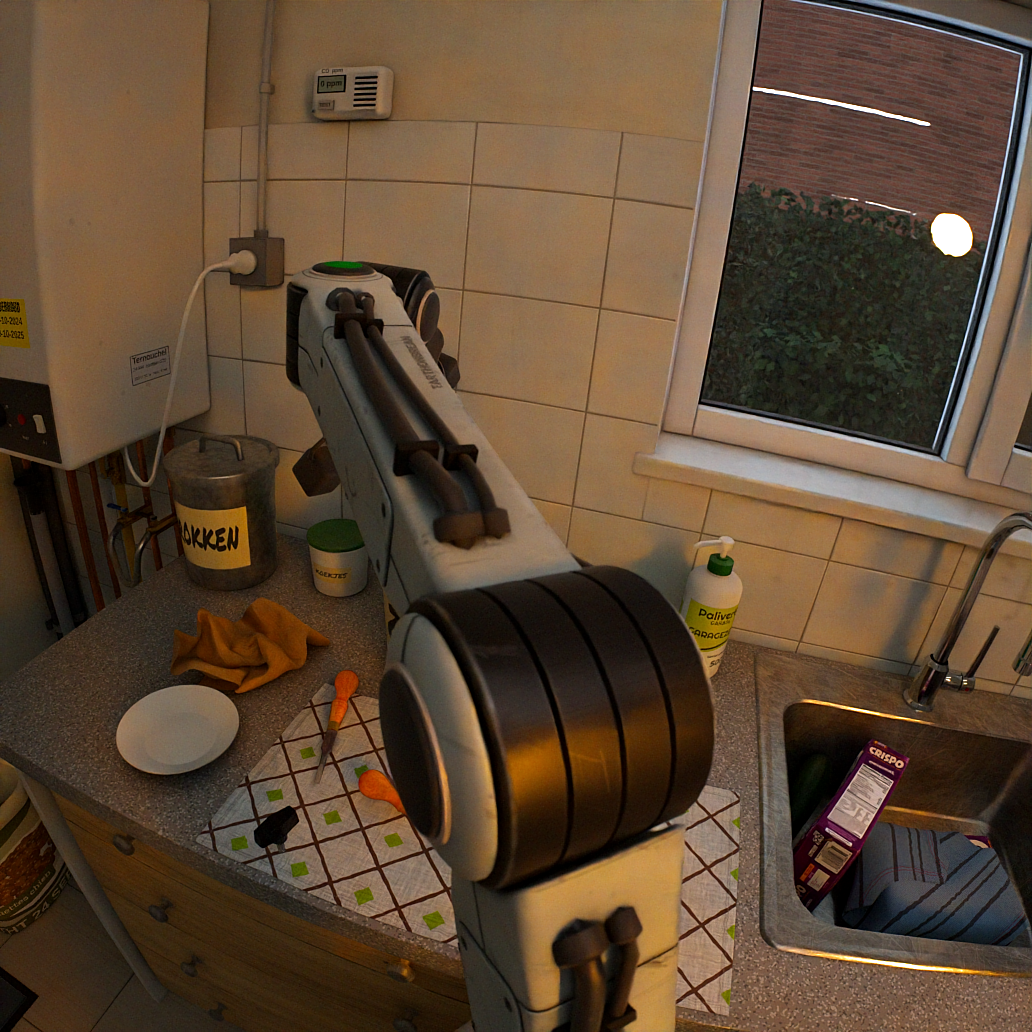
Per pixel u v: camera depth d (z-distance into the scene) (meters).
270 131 0.877
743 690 0.887
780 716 0.837
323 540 0.973
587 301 0.871
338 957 0.705
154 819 0.585
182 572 1.007
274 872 0.558
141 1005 1.063
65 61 0.610
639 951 0.136
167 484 1.228
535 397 0.949
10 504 1.246
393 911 0.541
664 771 0.127
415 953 0.520
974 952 0.503
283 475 1.134
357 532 1.007
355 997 0.755
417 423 0.198
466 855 0.120
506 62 0.758
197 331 1.022
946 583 0.884
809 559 0.934
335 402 0.224
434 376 0.224
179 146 0.854
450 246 0.888
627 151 0.772
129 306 0.859
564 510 1.012
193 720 0.712
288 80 0.836
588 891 0.127
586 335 0.891
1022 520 0.667
